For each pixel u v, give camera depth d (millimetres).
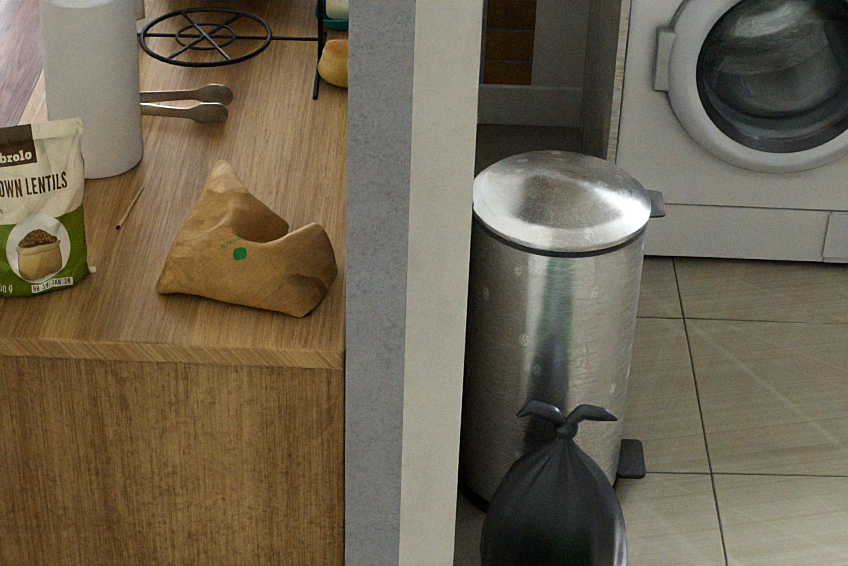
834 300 3339
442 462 1848
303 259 1847
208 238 1841
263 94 2239
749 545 2746
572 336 2564
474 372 2682
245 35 2283
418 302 1735
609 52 3273
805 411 3043
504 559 2530
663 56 3143
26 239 1802
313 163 2095
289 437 1857
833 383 3115
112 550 1952
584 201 2523
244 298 1822
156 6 2453
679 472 2896
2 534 1942
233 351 1783
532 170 2587
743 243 3400
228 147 2121
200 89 2196
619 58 3152
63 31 1942
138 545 1947
